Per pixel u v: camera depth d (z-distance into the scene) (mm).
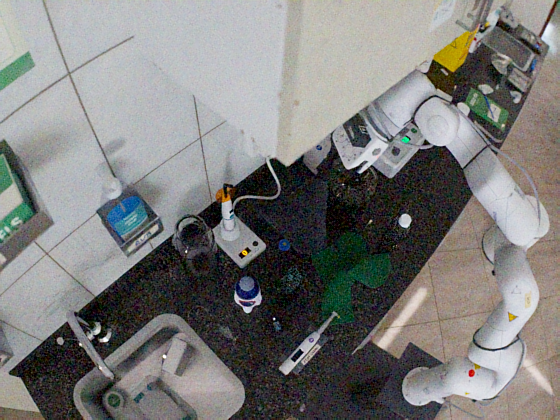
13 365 693
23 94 381
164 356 888
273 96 317
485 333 661
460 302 1801
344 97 371
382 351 1657
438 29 453
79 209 609
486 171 590
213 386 937
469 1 481
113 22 421
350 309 895
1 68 329
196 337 848
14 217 363
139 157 653
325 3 236
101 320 852
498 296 1815
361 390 1448
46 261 612
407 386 957
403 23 354
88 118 502
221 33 311
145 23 410
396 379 979
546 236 2035
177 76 438
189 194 867
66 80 426
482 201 603
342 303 900
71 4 351
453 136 579
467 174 651
